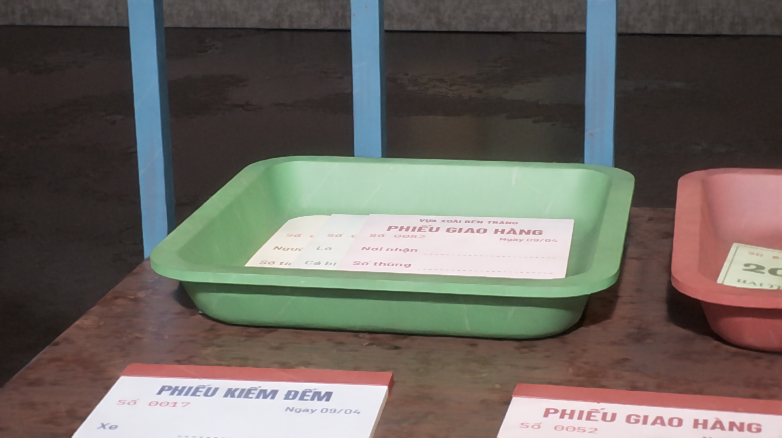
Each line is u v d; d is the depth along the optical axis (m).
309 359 0.606
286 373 0.580
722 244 0.720
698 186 0.724
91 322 0.651
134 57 0.903
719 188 0.743
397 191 0.776
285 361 0.605
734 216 0.743
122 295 0.684
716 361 0.596
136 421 0.542
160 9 0.903
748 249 0.704
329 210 0.781
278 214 0.771
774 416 0.538
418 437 0.534
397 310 0.618
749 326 0.592
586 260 0.691
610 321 0.641
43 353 0.618
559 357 0.603
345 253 0.715
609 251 0.632
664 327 0.633
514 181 0.765
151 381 0.577
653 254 0.726
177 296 0.681
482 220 0.758
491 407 0.558
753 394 0.565
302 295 0.622
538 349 0.612
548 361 0.599
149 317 0.656
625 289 0.679
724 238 0.730
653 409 0.546
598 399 0.554
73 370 0.600
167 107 0.921
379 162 0.779
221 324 0.646
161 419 0.543
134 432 0.533
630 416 0.541
